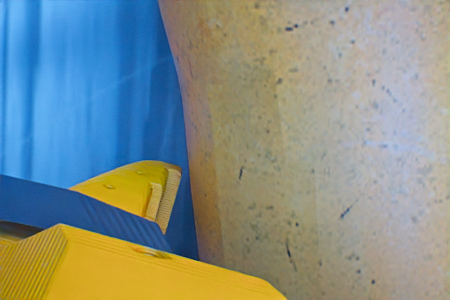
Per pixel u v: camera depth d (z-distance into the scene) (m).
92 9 0.205
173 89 0.204
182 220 0.206
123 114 0.206
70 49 0.206
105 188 0.163
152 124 0.205
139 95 0.205
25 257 0.113
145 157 0.206
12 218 0.135
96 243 0.114
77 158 0.207
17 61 0.207
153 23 0.204
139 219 0.153
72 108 0.207
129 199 0.161
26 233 0.140
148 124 0.205
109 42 0.205
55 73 0.206
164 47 0.204
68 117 0.207
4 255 0.117
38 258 0.111
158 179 0.172
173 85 0.204
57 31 0.206
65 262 0.107
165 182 0.174
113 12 0.204
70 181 0.208
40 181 0.209
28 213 0.138
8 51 0.207
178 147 0.205
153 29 0.204
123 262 0.110
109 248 0.113
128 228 0.147
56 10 0.205
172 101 0.204
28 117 0.208
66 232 0.115
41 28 0.206
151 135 0.205
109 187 0.165
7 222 0.142
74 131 0.207
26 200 0.141
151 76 0.204
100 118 0.206
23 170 0.209
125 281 0.107
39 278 0.106
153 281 0.108
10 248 0.118
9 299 0.104
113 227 0.145
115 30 0.205
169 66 0.204
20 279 0.108
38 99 0.207
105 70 0.205
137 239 0.146
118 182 0.166
